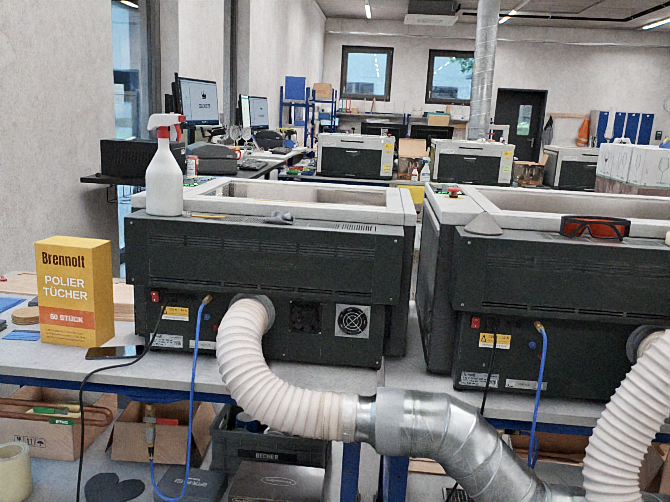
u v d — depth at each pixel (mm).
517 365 1457
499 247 1347
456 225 1469
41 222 2627
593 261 1336
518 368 1459
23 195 2480
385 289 1477
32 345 1637
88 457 2057
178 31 4172
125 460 2001
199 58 4669
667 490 1890
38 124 2552
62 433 2001
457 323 1510
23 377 1539
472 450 1233
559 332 1428
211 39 4948
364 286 1480
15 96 2379
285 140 5594
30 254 2561
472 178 5901
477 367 1467
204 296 1571
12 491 1794
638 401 1177
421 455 1257
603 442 1203
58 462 2020
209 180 1991
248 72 6395
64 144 2772
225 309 1574
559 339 1433
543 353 1350
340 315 1577
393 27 13337
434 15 10676
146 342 1617
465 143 5828
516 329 1436
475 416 1260
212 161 3200
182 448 2004
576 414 1413
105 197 3227
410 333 1876
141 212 1557
